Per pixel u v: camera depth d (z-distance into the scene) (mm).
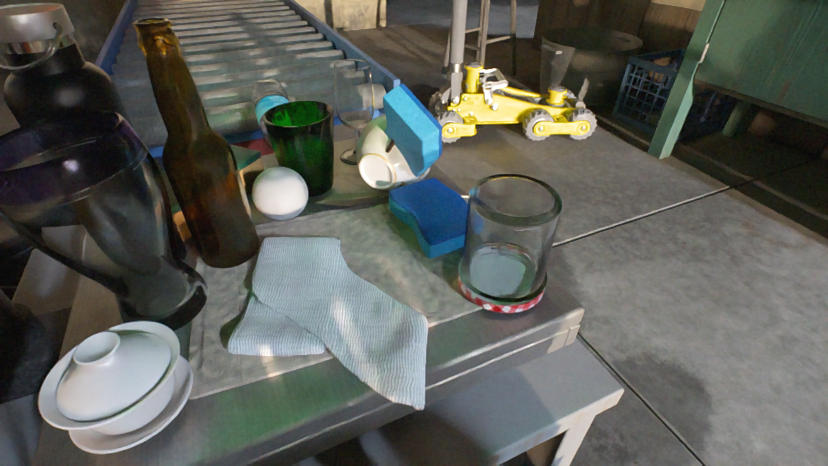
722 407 846
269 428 304
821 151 1631
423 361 337
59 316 441
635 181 1546
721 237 1282
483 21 2208
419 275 424
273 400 321
